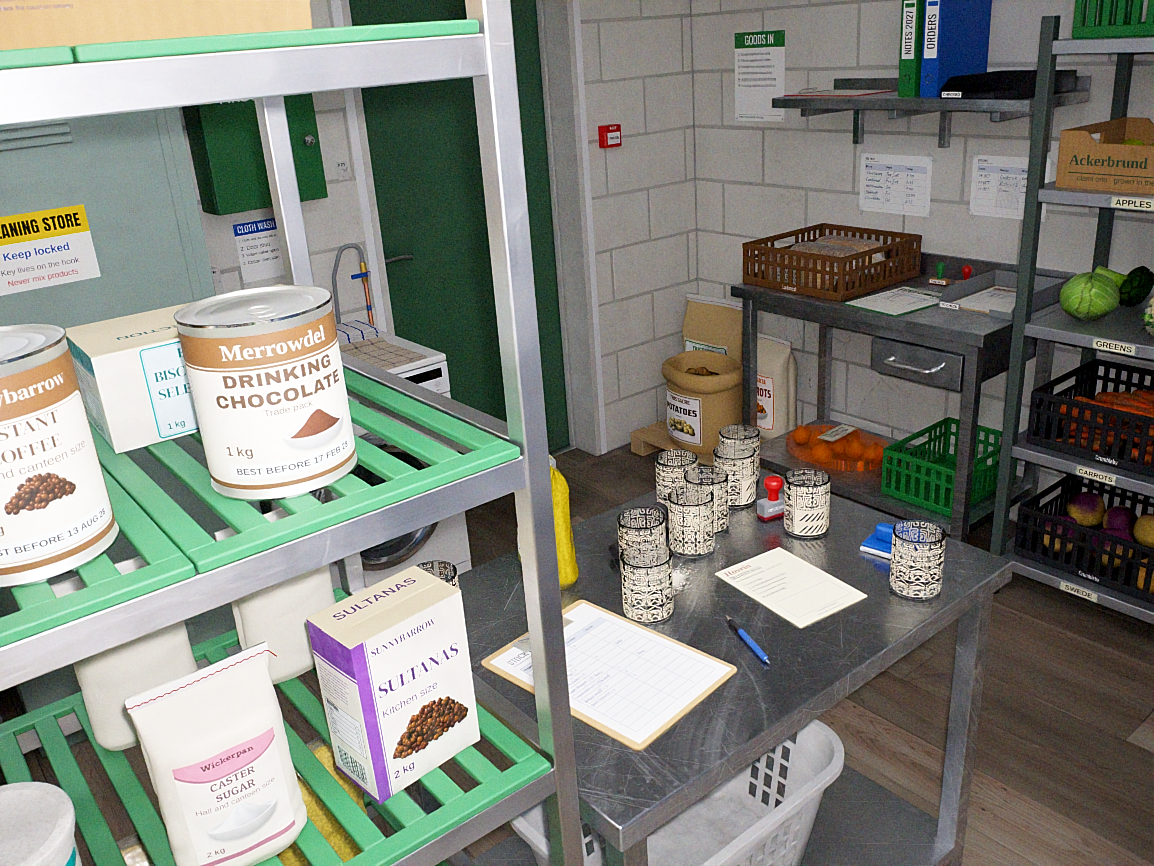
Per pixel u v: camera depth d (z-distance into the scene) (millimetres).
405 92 3550
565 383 4375
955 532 3144
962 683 1755
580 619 1585
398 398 1149
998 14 3076
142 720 925
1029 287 2743
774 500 1863
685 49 4096
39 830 871
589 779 1247
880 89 3467
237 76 725
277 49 738
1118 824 2202
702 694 1387
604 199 4029
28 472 760
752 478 1914
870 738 2535
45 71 646
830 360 3958
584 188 3945
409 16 3484
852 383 3961
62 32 752
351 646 1013
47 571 789
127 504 920
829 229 3768
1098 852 2133
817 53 3643
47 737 1237
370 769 1073
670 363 4147
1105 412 2709
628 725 1333
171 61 693
